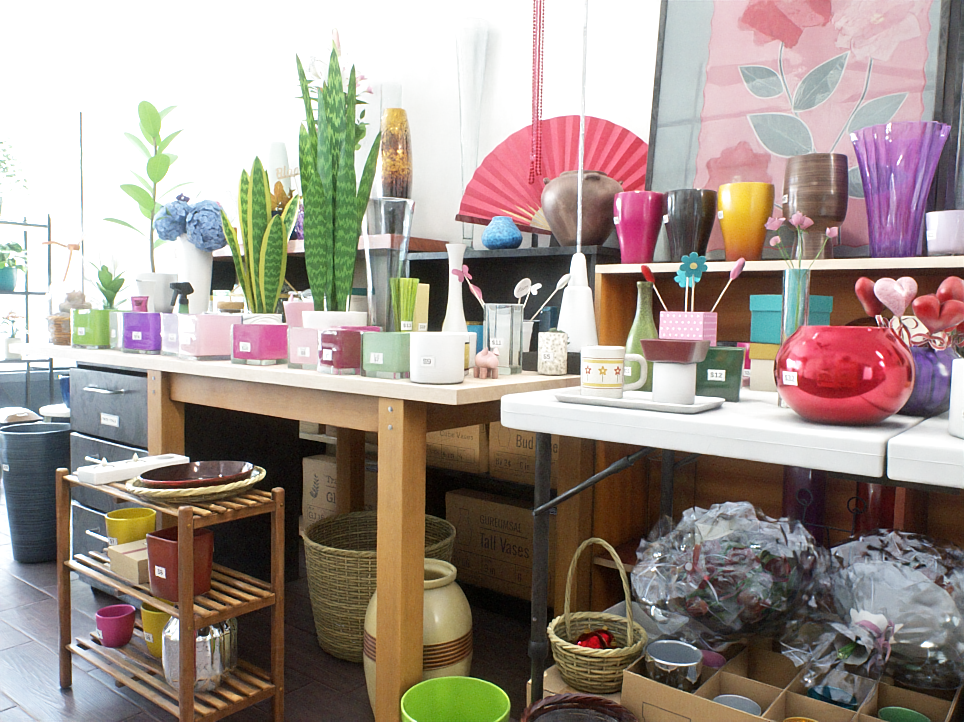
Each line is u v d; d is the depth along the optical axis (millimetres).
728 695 1301
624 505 2129
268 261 2012
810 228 1677
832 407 1022
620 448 2092
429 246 2575
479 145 2574
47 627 2138
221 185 3480
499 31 2506
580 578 1962
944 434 991
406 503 1447
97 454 2272
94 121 4171
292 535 2439
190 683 1477
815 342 1033
